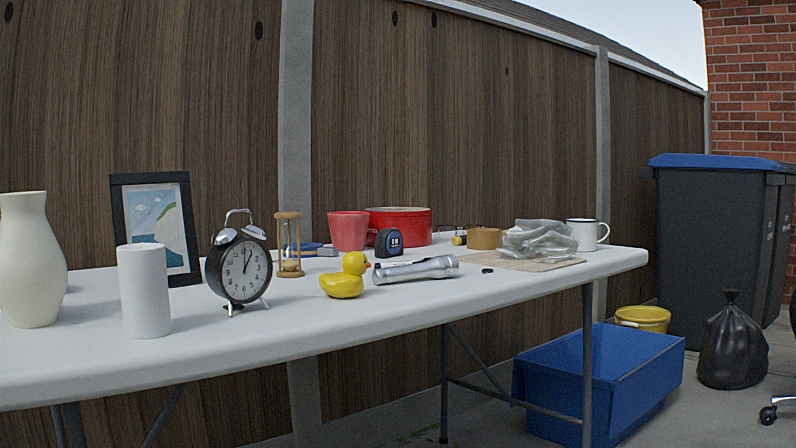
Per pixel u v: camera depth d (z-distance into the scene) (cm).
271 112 150.3
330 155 165.2
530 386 188.0
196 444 138.7
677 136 343.6
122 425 123.5
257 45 145.2
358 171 172.7
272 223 153.4
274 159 152.3
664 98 327.0
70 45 108.7
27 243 61.0
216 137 139.8
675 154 265.2
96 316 71.9
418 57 185.8
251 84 145.3
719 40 372.5
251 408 151.0
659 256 279.4
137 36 120.9
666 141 330.8
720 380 211.2
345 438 174.3
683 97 350.6
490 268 114.3
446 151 198.0
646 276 320.1
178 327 69.7
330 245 152.5
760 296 259.7
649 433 183.4
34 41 101.8
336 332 75.8
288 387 159.6
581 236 137.5
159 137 128.5
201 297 87.8
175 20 127.4
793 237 343.7
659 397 187.0
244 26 141.5
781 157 346.7
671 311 276.5
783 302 351.0
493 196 216.8
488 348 221.6
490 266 119.5
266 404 154.6
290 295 91.3
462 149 203.4
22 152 103.4
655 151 319.0
